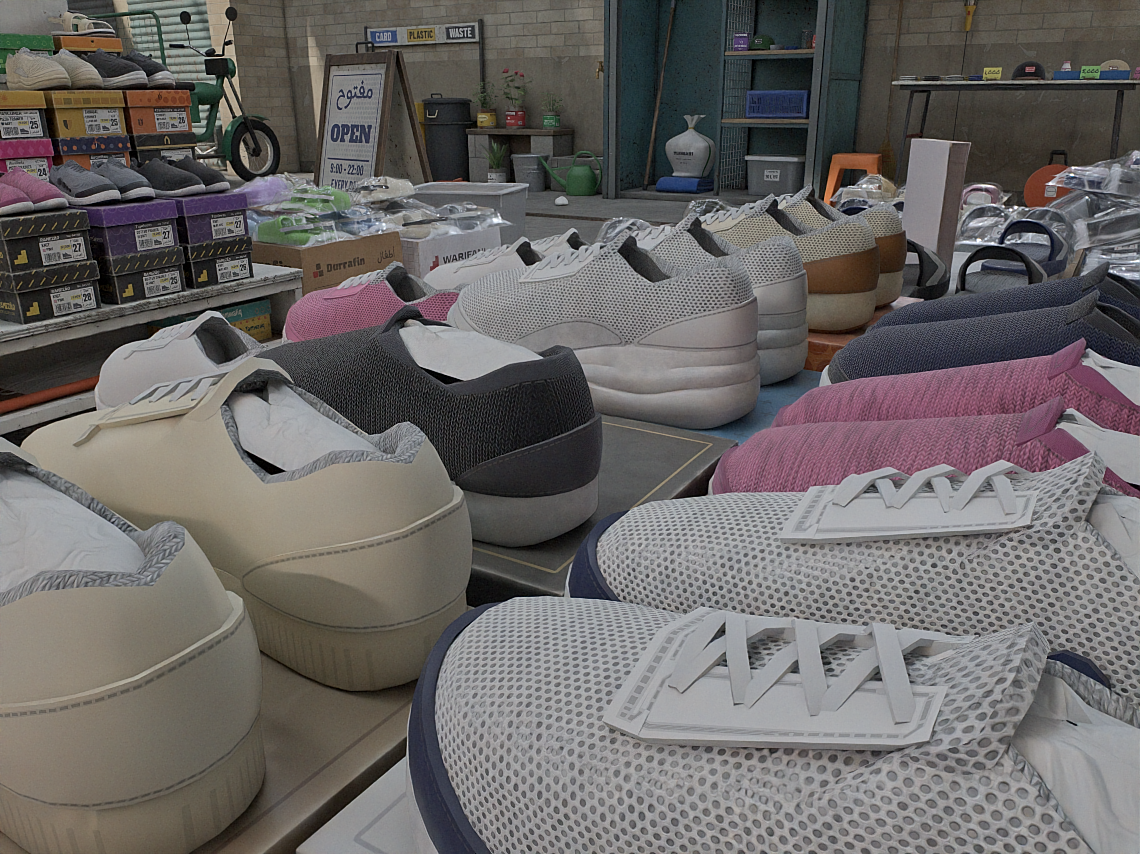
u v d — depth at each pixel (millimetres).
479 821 222
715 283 576
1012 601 250
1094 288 592
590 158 6479
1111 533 248
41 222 1579
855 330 808
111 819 247
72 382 1715
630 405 615
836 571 273
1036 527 247
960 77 4814
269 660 358
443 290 787
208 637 253
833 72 5225
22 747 236
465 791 228
